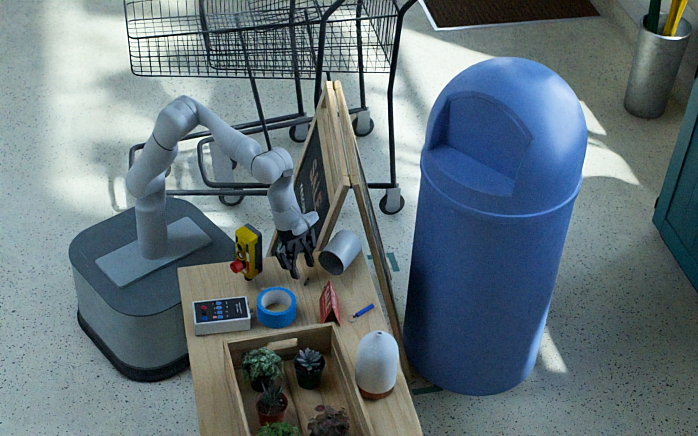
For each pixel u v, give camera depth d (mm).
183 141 4286
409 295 3333
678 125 4525
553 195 2851
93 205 3964
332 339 2599
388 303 3140
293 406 2526
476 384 3317
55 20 4941
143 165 2985
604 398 3371
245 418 2355
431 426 3256
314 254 2929
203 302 2714
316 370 2524
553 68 4821
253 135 4337
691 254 3675
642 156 4347
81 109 4420
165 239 3285
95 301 3270
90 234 3397
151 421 3223
